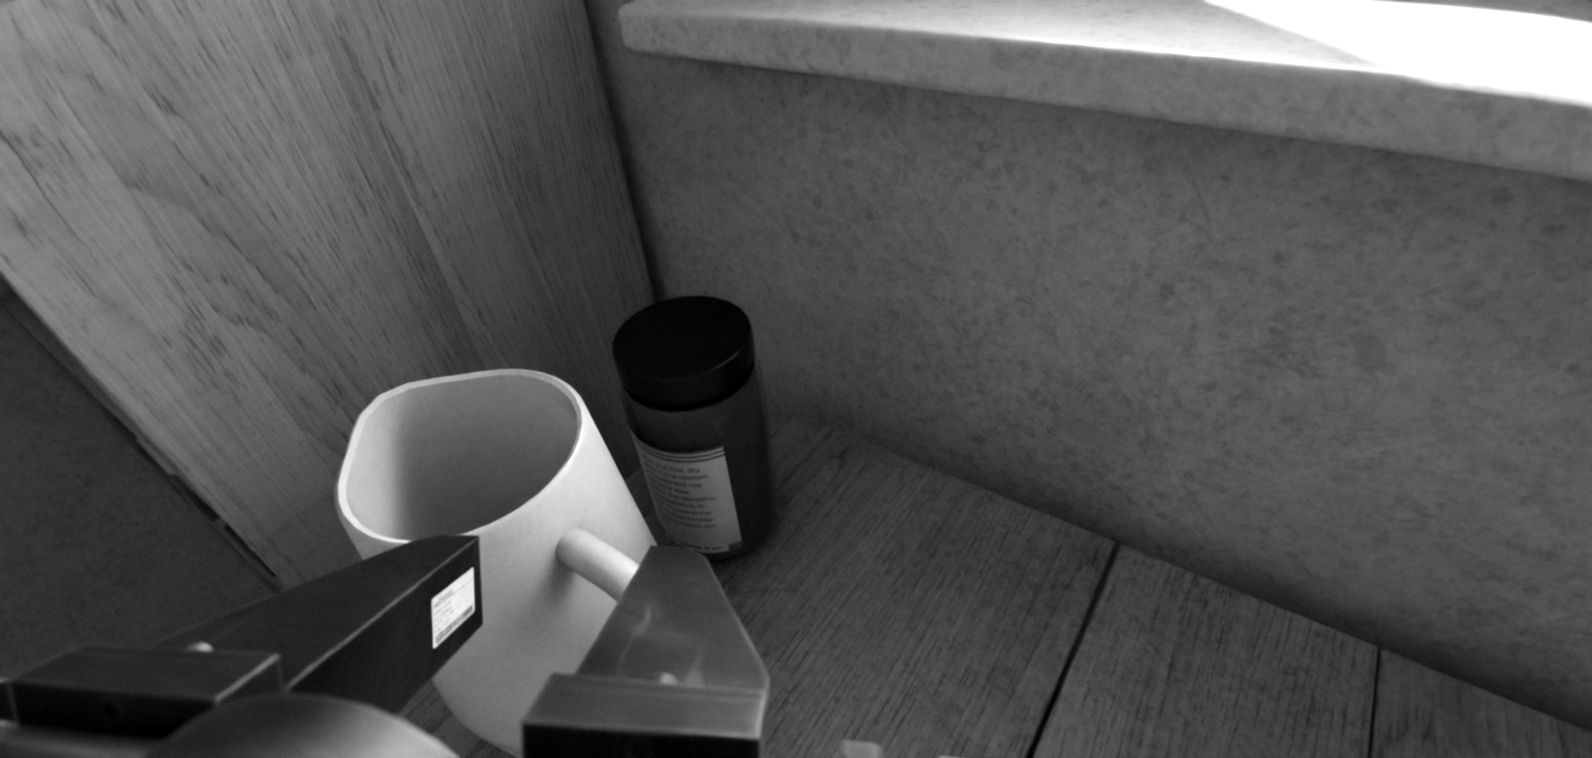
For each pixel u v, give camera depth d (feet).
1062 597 1.320
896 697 1.208
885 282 1.490
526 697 0.903
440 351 1.434
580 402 0.897
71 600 3.237
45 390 2.931
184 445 1.108
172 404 1.077
